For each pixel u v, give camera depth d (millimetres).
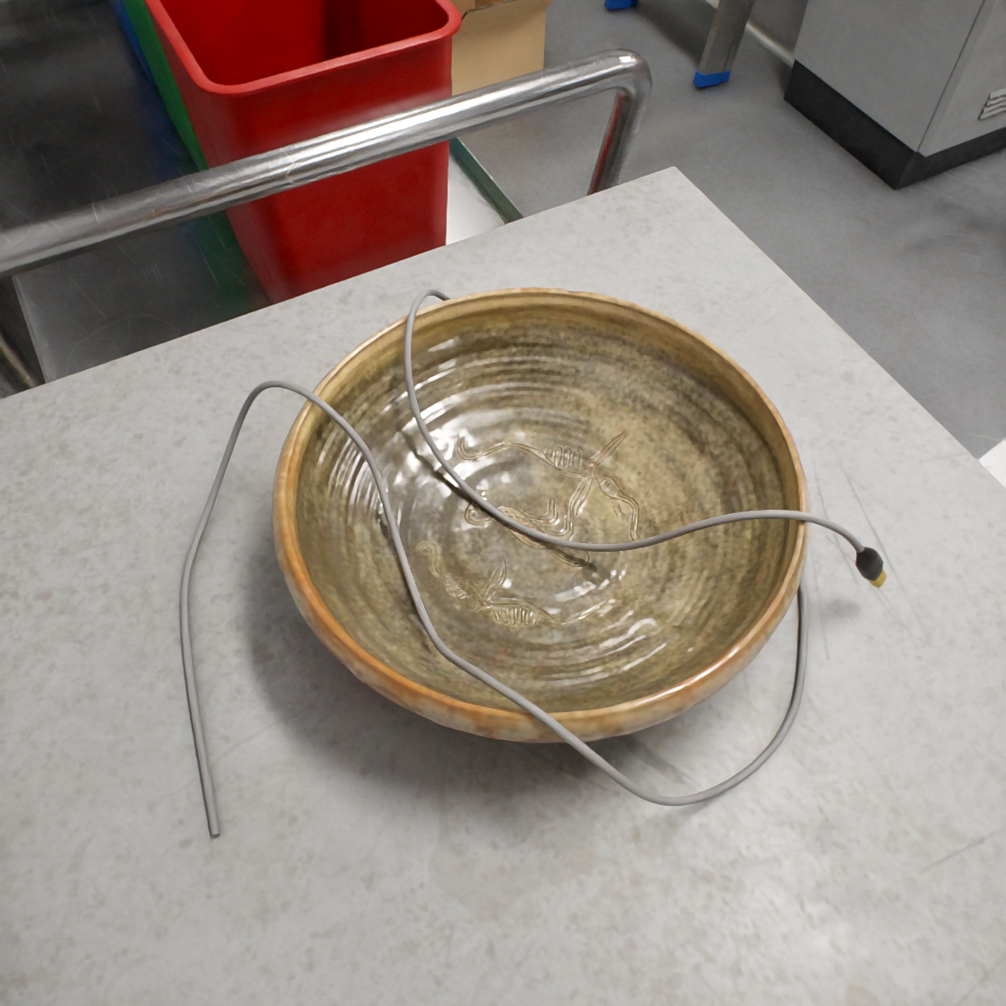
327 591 384
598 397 473
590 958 351
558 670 391
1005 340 1638
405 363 440
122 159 1028
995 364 1605
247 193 538
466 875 368
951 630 431
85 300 898
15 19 1193
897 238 1796
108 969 349
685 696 339
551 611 418
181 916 360
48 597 440
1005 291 1711
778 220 1827
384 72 644
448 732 402
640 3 2308
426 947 353
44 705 409
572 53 2175
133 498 474
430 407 467
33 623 432
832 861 372
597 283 566
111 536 460
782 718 406
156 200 519
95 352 858
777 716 407
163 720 405
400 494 447
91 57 1147
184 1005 342
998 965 350
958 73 1640
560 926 358
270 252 735
